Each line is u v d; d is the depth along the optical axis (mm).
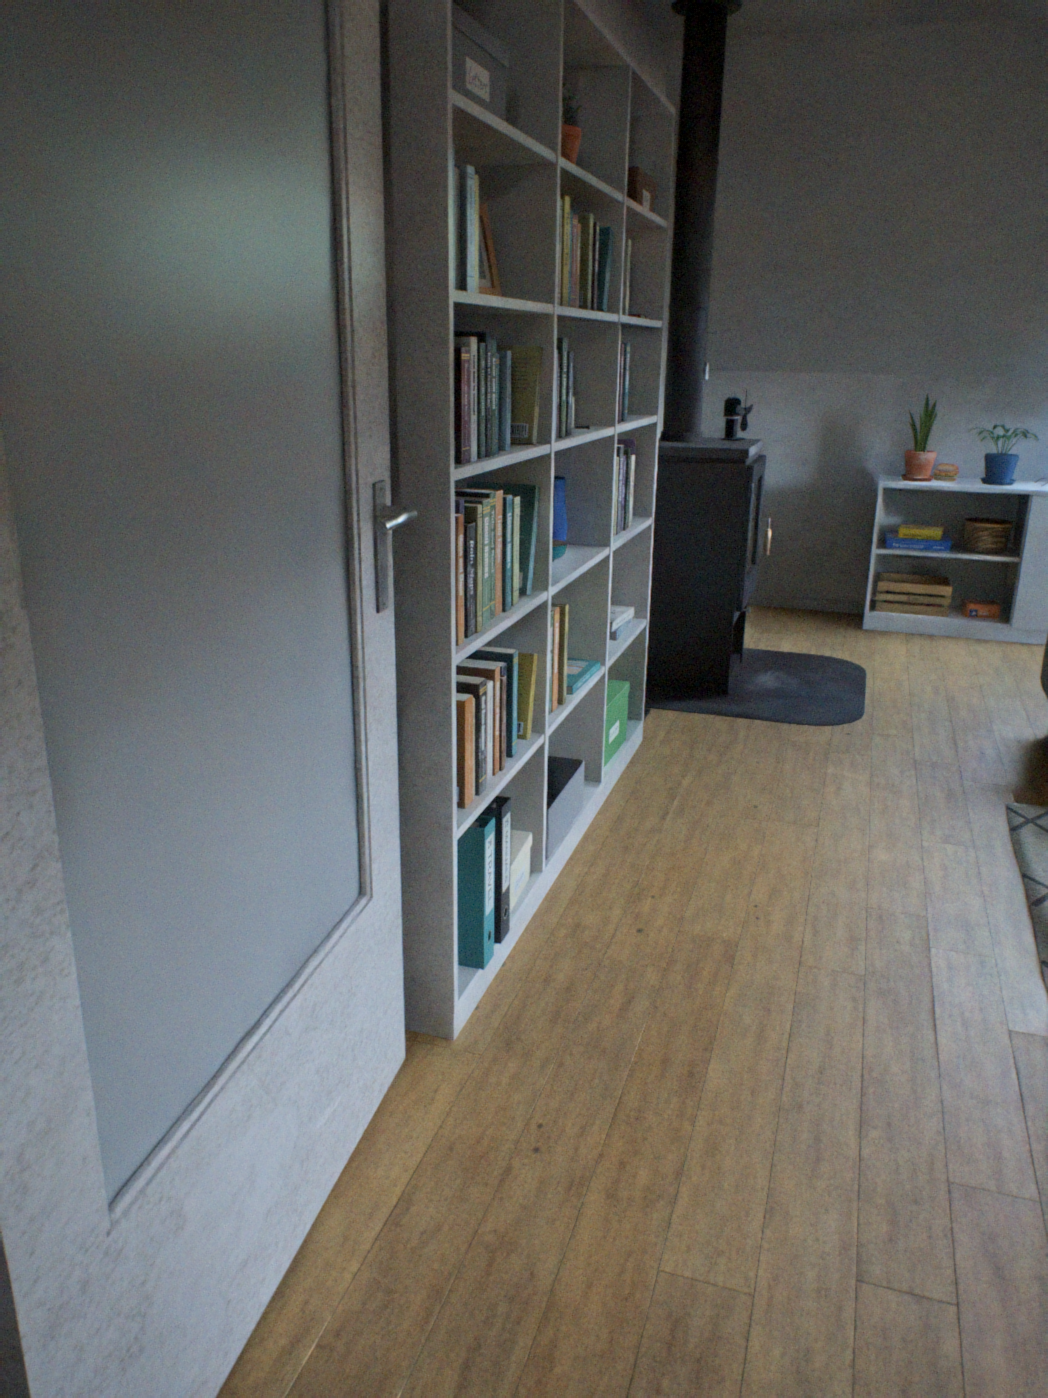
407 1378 1408
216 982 1306
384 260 1580
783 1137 1851
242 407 1245
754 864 2837
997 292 4738
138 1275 1157
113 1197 1127
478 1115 1892
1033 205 4385
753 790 3316
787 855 2891
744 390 5454
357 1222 1657
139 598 1078
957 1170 1782
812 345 5201
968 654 4867
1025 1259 1609
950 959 2405
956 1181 1758
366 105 1469
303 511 1427
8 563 866
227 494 1229
